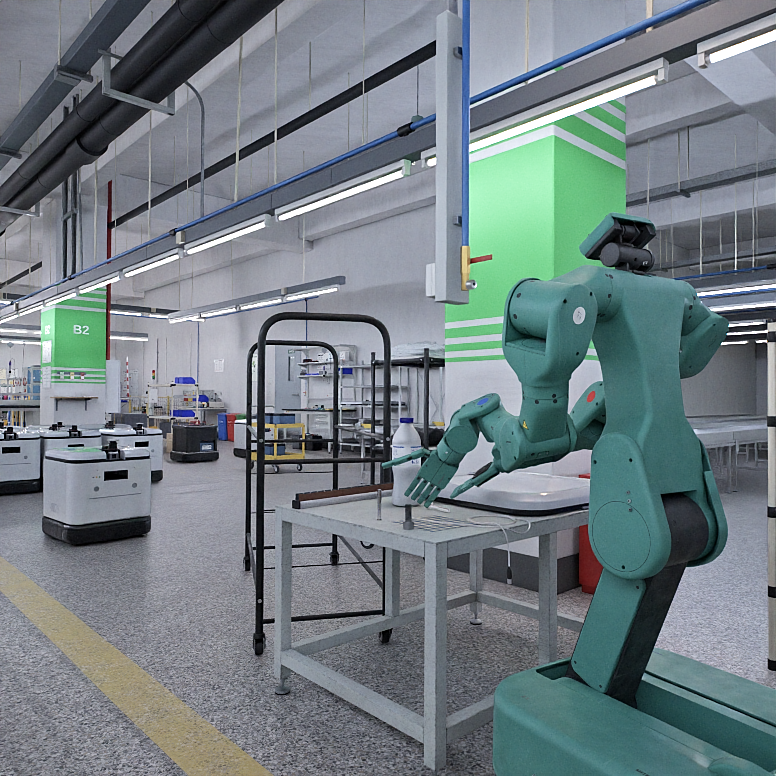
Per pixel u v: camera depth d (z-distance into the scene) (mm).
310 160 9500
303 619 2397
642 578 1137
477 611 2708
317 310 12463
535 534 1837
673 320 1255
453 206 1671
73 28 6130
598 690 1268
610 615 1246
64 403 9417
